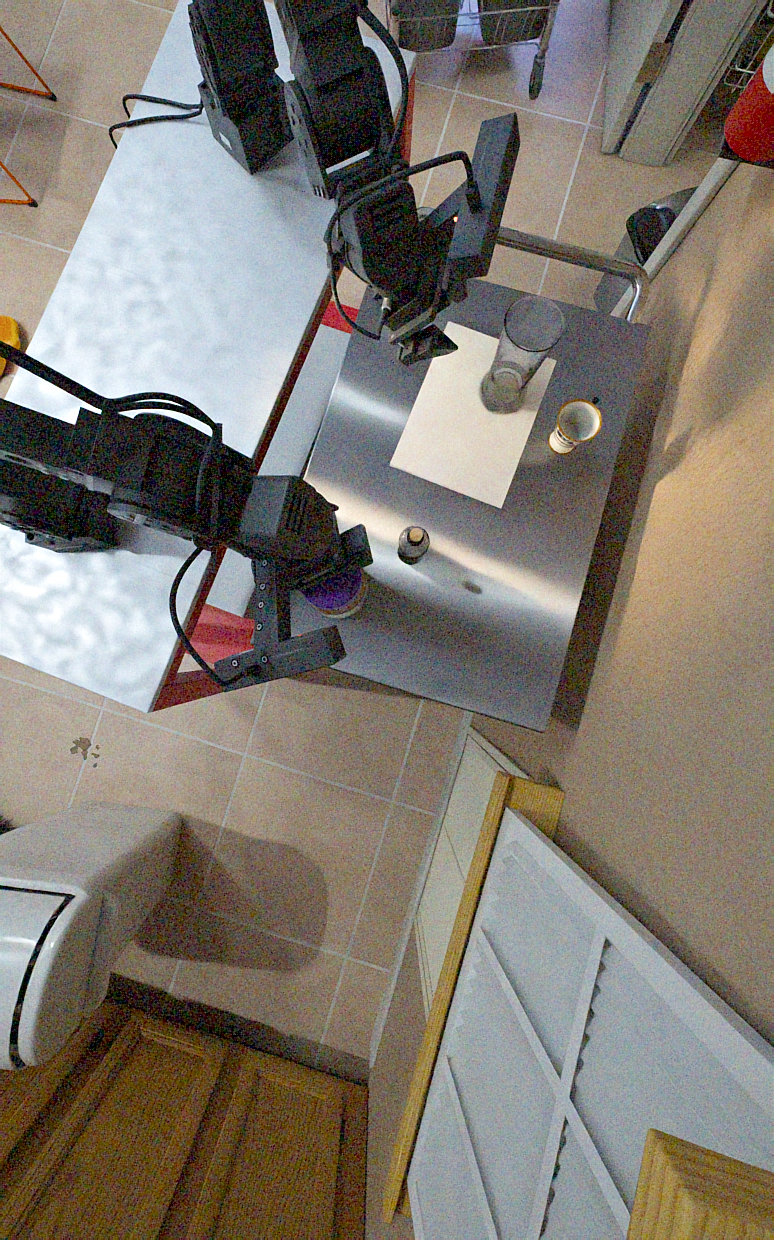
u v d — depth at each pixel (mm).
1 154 1683
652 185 1635
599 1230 363
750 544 460
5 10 1734
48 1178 914
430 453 680
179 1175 972
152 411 712
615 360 689
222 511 373
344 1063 1389
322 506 406
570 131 1659
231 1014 1407
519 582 661
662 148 1585
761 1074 282
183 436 372
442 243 444
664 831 460
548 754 786
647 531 675
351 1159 1112
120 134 1684
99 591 687
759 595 430
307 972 1414
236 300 726
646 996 378
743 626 438
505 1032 530
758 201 647
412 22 1494
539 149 1655
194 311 726
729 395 571
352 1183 1067
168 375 717
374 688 1490
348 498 676
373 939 1420
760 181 659
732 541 488
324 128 397
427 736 1474
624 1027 394
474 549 666
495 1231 453
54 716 1497
